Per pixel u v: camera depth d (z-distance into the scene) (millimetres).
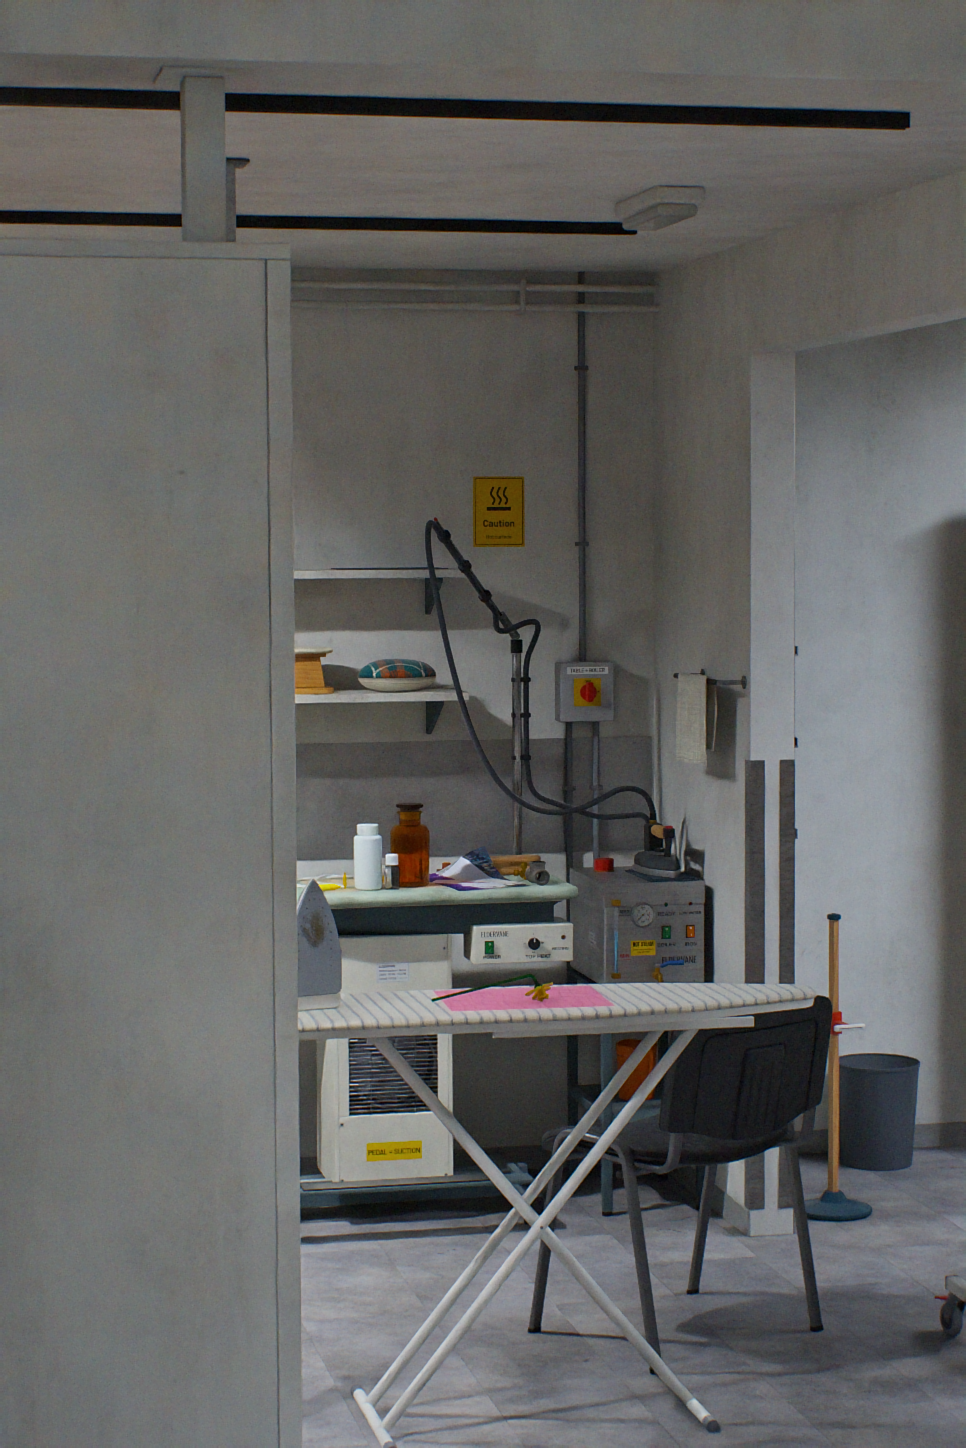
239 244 3432
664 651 8001
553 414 7990
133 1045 3473
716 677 7515
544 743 8045
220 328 3438
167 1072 3484
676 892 7541
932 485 8252
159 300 3419
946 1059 8381
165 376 3427
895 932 8319
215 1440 3528
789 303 6861
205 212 3449
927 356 8222
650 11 3467
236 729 3475
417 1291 6821
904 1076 8052
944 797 8324
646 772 8117
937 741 8308
